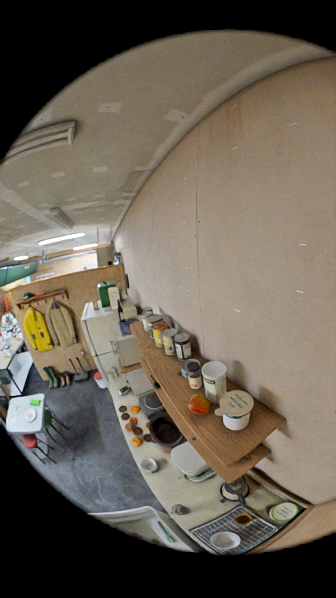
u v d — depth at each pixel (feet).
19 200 1.348
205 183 1.765
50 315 6.040
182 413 1.544
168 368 2.298
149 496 2.260
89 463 2.584
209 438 1.253
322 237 0.964
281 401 1.475
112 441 4.214
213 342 2.258
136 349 4.174
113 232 12.856
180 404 1.670
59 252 18.699
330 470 0.956
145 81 0.585
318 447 1.123
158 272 3.563
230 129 1.271
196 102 1.161
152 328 2.765
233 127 1.235
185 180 2.097
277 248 1.254
